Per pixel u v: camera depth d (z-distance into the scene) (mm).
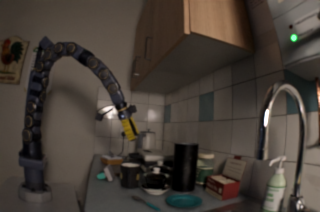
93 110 1467
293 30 284
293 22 282
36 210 441
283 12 305
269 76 558
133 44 1631
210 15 581
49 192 560
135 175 694
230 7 624
